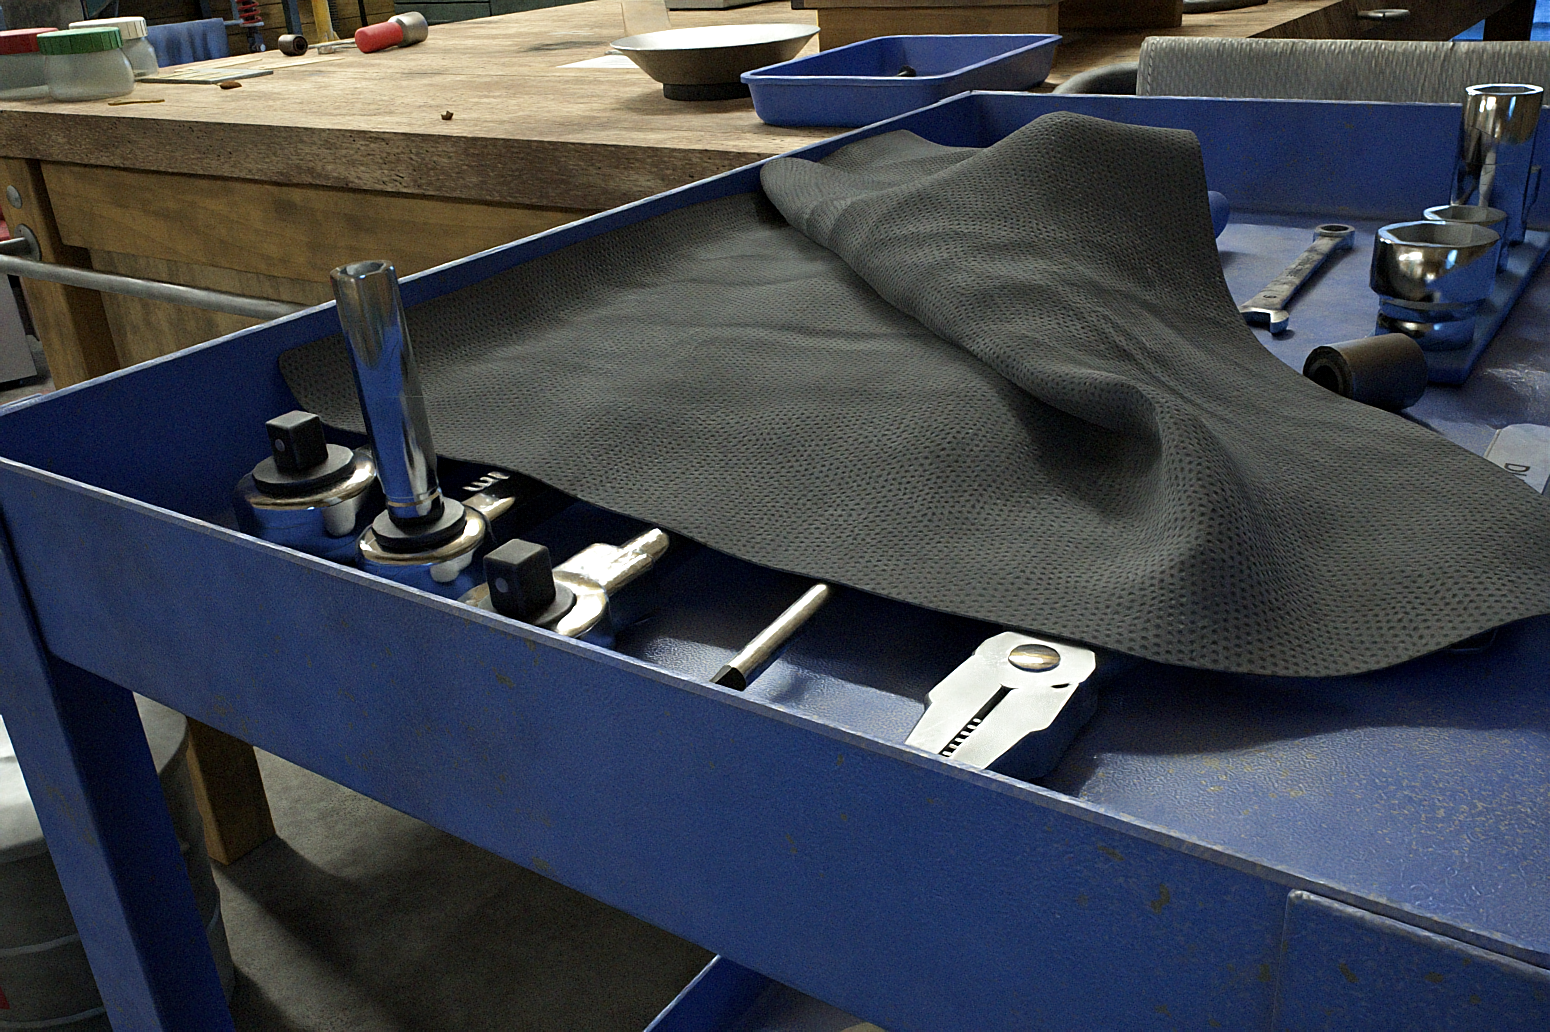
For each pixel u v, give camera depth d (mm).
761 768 181
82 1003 1228
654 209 480
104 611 277
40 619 296
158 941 374
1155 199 414
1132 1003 160
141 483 340
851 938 184
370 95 1093
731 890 195
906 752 166
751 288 431
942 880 170
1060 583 268
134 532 256
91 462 328
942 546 286
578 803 208
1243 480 280
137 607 267
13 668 309
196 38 4806
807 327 393
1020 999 170
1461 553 267
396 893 1515
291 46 1438
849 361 365
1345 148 574
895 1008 184
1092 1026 165
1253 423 334
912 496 302
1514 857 210
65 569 279
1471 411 374
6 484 280
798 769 177
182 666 266
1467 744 237
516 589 261
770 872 188
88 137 1112
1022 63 853
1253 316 452
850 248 419
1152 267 400
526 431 343
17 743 325
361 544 301
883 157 568
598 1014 1331
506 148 852
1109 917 157
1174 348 362
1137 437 312
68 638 292
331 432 384
